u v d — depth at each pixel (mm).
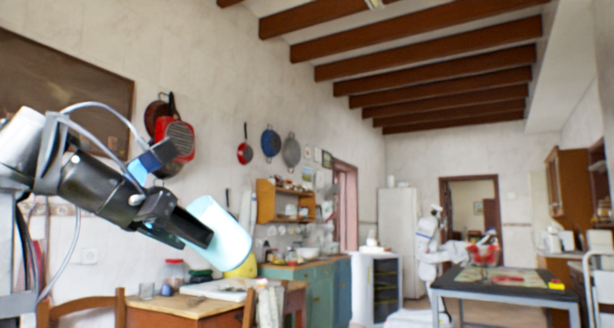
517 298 2157
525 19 3284
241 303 1910
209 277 2417
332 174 4656
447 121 6267
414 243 5872
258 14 3315
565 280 3981
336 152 4826
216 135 2767
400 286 4334
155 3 2327
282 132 3631
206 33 2735
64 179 378
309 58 3758
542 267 4458
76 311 1663
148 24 2269
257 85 3293
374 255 4231
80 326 1797
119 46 2081
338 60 4211
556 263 4041
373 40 3388
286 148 3609
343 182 5508
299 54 3794
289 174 3702
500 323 4443
